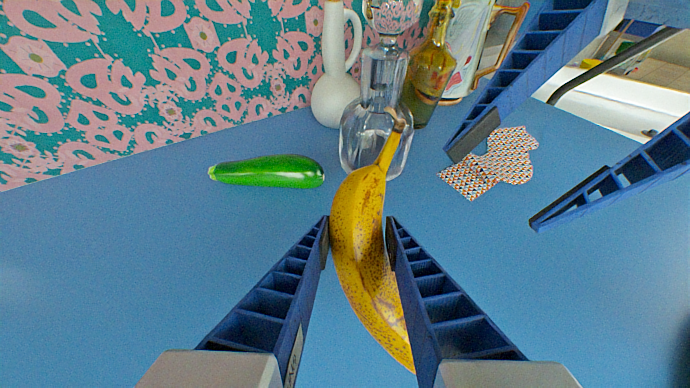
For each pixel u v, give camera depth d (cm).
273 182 32.1
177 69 35.2
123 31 29.5
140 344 21.1
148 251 27.4
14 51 25.8
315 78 48.8
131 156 39.2
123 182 35.0
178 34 32.6
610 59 57.6
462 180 36.5
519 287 25.6
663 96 91.1
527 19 124.0
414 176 37.4
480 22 41.8
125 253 27.1
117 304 23.3
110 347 20.9
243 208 32.2
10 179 32.8
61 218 30.2
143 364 20.1
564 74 105.5
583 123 50.6
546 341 22.1
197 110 40.6
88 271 25.6
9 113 28.7
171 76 35.4
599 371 20.5
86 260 26.4
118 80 32.4
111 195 33.2
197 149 40.9
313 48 44.4
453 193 35.1
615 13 9.8
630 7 10.2
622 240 30.1
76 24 27.0
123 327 22.0
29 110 29.5
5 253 26.7
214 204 32.5
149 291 24.3
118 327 22.0
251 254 27.5
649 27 255.2
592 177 8.1
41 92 29.0
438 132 46.4
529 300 24.6
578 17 9.2
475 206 33.4
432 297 7.1
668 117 91.5
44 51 27.0
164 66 34.1
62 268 25.7
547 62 10.3
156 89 35.4
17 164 32.2
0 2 23.3
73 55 28.5
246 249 27.9
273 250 27.9
